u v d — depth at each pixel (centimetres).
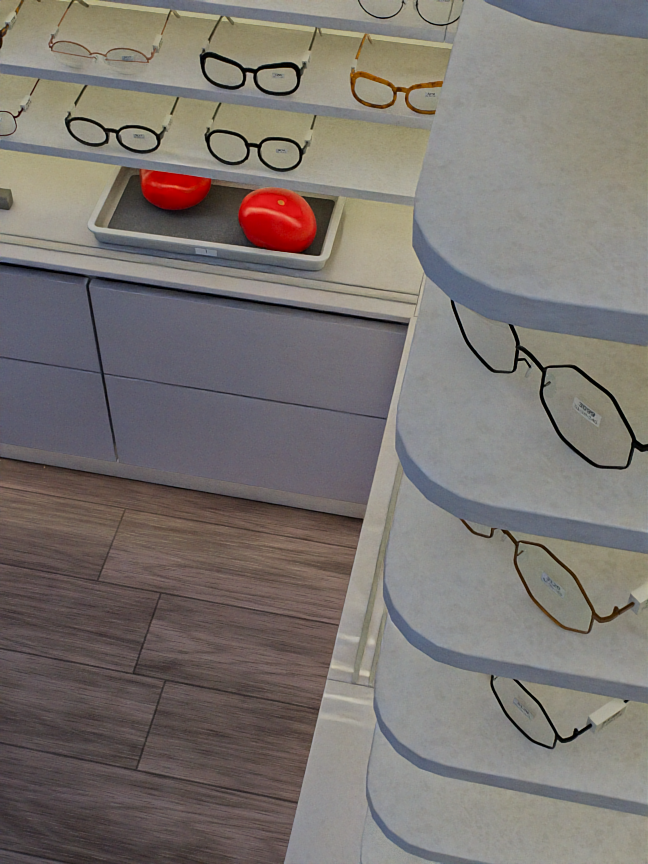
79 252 175.6
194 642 198.2
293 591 204.7
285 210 171.2
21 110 168.8
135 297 176.6
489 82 53.6
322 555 209.4
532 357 54.8
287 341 177.0
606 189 48.9
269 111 175.1
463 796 83.8
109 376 190.5
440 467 55.4
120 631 199.4
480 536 67.9
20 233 178.6
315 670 195.2
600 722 69.9
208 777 183.4
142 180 178.0
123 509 215.2
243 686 193.2
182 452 200.6
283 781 183.1
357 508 212.0
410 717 74.2
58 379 193.4
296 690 192.9
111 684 193.2
